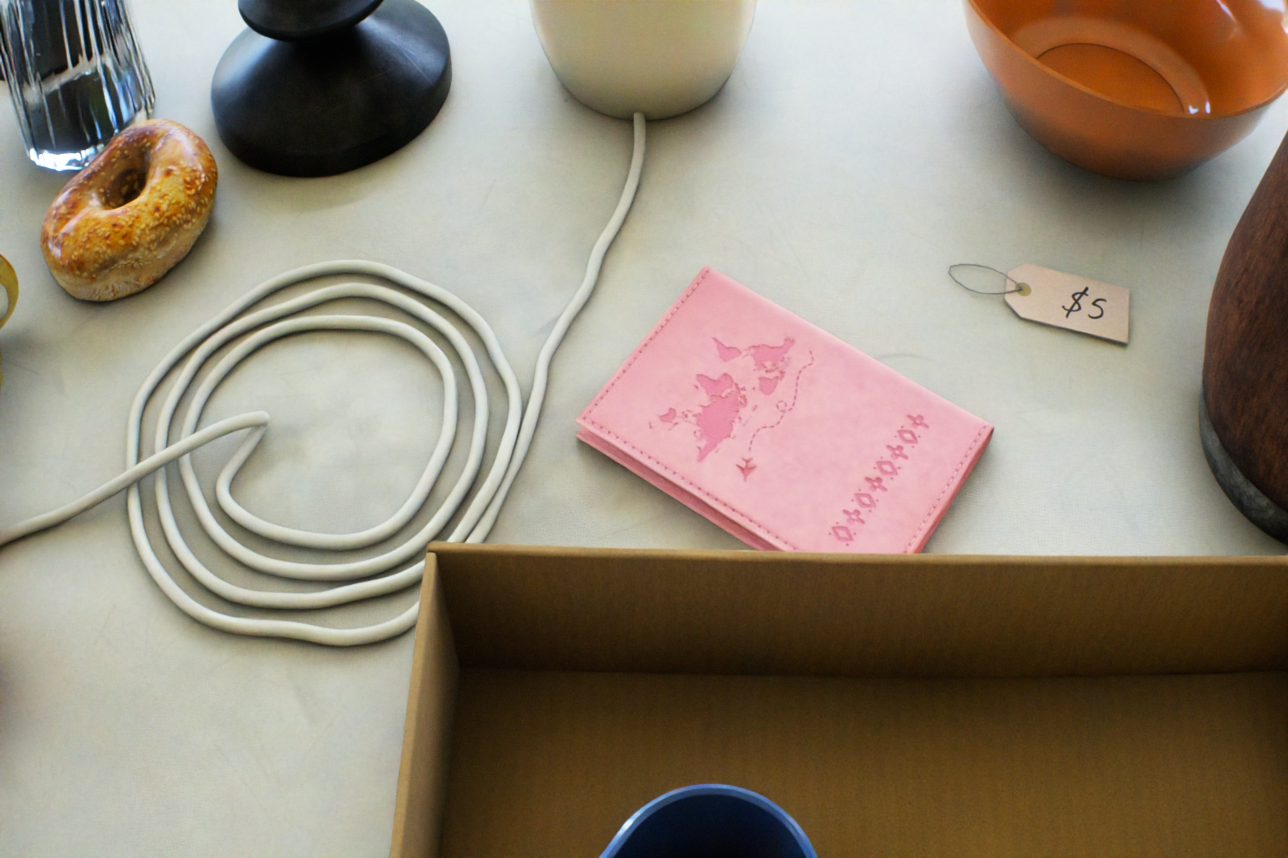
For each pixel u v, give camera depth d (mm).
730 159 682
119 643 531
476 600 484
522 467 578
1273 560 454
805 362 592
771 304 611
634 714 506
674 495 566
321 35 649
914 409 577
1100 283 631
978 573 461
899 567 460
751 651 501
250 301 630
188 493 568
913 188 670
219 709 514
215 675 523
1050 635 488
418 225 660
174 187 632
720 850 431
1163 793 480
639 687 512
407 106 684
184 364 614
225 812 490
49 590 545
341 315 621
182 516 566
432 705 457
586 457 580
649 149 687
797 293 631
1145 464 573
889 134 693
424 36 708
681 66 662
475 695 511
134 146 651
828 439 568
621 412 578
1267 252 489
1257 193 509
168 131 653
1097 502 562
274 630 529
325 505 568
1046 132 650
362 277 641
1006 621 482
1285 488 518
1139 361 606
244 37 712
